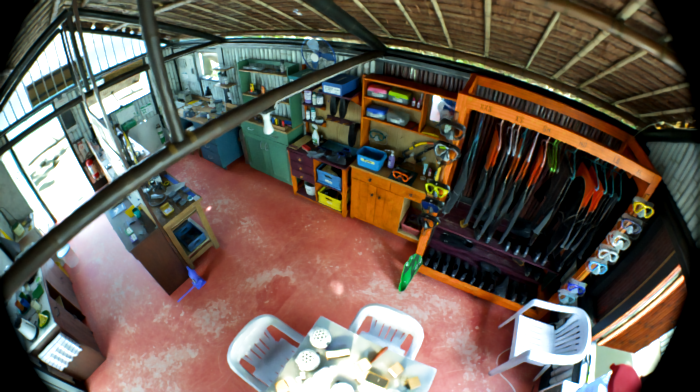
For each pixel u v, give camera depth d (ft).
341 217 11.598
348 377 4.733
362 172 9.662
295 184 12.237
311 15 7.524
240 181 13.444
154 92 14.432
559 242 6.094
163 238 7.489
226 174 13.905
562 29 3.340
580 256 5.454
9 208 5.963
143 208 7.443
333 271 9.505
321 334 5.185
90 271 8.372
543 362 5.168
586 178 5.179
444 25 5.498
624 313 3.571
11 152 6.833
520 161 7.504
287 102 10.636
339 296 8.717
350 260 9.887
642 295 3.178
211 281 8.903
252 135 12.426
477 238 8.012
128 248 6.480
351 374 4.785
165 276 7.880
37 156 17.570
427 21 5.734
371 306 5.998
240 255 9.911
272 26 9.510
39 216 7.856
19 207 6.501
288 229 11.031
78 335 4.959
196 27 11.152
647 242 3.813
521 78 7.177
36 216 7.263
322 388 4.533
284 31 9.613
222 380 6.185
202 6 7.472
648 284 3.108
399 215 9.848
